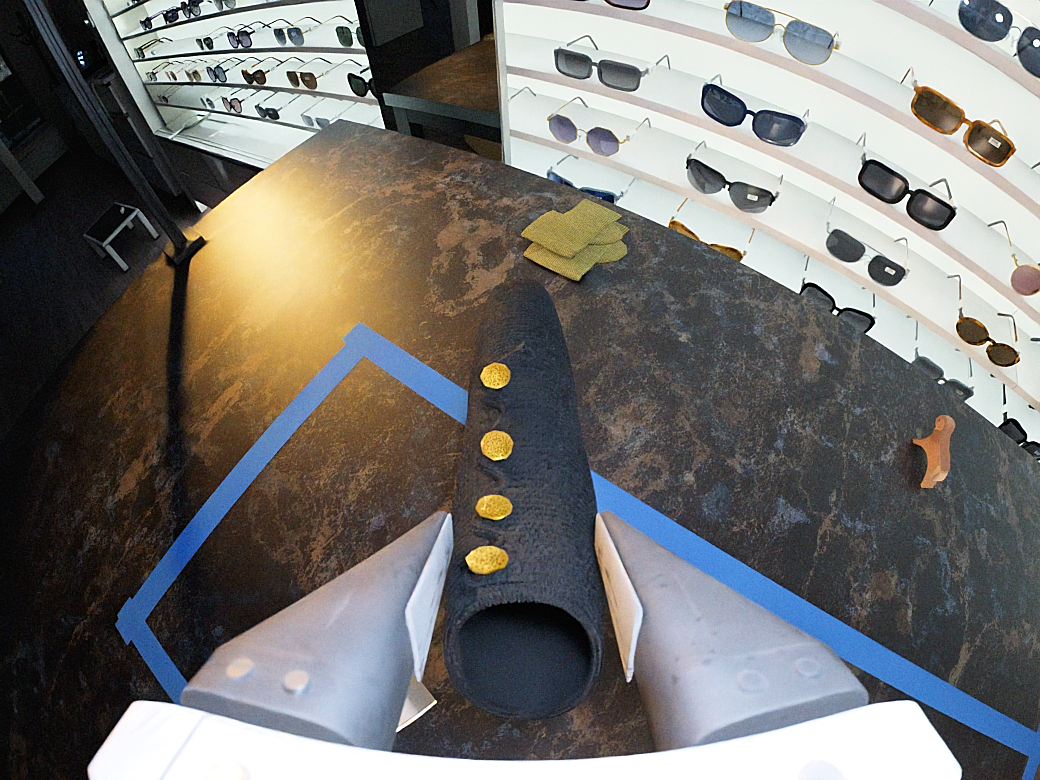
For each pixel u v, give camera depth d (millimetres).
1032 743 173
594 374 426
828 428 385
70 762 218
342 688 56
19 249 2200
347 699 54
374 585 86
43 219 2365
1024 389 406
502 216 545
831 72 356
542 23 634
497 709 123
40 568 325
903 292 497
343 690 55
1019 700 206
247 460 394
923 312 478
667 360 431
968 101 325
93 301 1723
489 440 155
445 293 484
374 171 617
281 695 51
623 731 272
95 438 410
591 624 107
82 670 274
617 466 380
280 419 415
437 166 612
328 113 1027
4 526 346
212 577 336
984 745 196
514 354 177
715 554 336
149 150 1665
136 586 326
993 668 234
